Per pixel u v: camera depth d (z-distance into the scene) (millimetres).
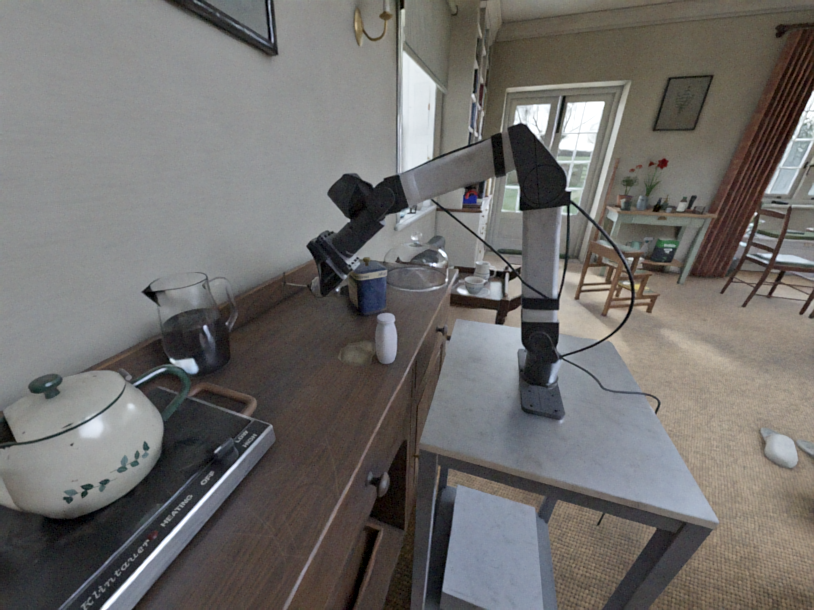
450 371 636
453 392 577
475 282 1425
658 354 2152
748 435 1500
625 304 2670
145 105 536
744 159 3073
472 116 2780
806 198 3710
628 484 408
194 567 308
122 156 515
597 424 504
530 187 438
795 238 3512
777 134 2882
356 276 774
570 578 987
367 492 523
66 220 459
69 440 279
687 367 2011
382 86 1434
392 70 1514
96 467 292
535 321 526
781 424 1559
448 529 994
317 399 532
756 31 2771
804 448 1404
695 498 389
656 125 3274
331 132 1094
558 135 3867
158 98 553
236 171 739
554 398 547
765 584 958
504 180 4291
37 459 268
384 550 960
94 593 254
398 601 939
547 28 3254
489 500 982
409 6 1439
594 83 3374
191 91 608
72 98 444
